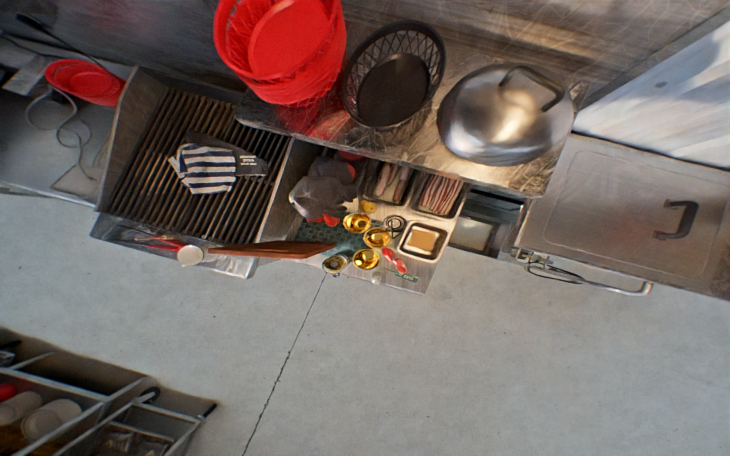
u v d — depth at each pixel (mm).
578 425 1631
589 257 536
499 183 377
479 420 1634
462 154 372
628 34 321
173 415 1473
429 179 819
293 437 1631
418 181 822
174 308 1677
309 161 844
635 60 354
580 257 536
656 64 349
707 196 543
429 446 1626
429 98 333
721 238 538
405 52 389
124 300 1681
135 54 768
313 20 330
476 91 323
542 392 1642
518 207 1532
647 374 1647
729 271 537
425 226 802
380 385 1647
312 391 1646
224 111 796
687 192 543
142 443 1322
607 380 1646
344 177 765
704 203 542
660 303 1672
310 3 330
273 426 1635
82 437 1240
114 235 769
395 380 1649
